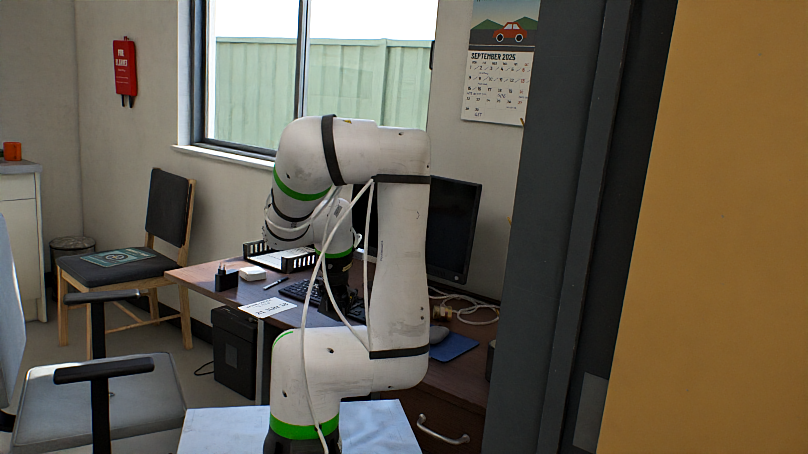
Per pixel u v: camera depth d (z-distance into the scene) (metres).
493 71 1.932
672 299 0.577
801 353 0.518
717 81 0.530
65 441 1.505
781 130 0.506
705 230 0.551
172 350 3.015
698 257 0.558
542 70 0.677
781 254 0.518
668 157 0.562
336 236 1.466
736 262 0.539
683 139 0.553
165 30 3.013
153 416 1.626
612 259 0.657
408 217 1.086
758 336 0.537
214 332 2.684
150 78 3.151
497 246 2.024
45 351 2.884
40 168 3.000
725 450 0.566
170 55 3.015
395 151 1.065
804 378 0.519
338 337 1.072
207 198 2.986
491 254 2.042
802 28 0.488
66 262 2.794
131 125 3.326
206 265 2.140
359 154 1.033
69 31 3.538
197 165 3.000
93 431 1.480
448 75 2.051
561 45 0.660
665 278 0.579
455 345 1.621
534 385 0.736
